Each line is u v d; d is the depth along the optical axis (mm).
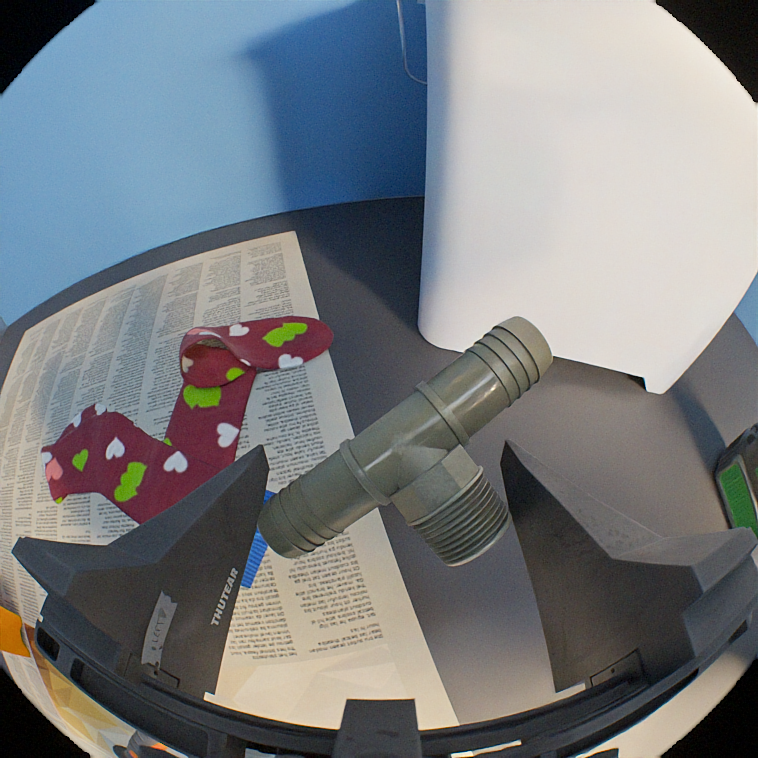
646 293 155
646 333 178
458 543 79
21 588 90
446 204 156
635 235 129
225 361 221
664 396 220
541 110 97
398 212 386
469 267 182
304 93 268
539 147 113
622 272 151
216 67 201
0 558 94
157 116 220
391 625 134
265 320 256
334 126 315
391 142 351
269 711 96
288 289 284
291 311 266
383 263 311
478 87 97
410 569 153
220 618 66
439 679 113
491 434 202
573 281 168
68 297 305
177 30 131
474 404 88
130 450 181
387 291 284
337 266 307
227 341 230
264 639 125
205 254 330
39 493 149
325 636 129
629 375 234
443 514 81
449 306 209
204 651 55
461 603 140
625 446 193
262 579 146
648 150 87
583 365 239
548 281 174
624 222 127
